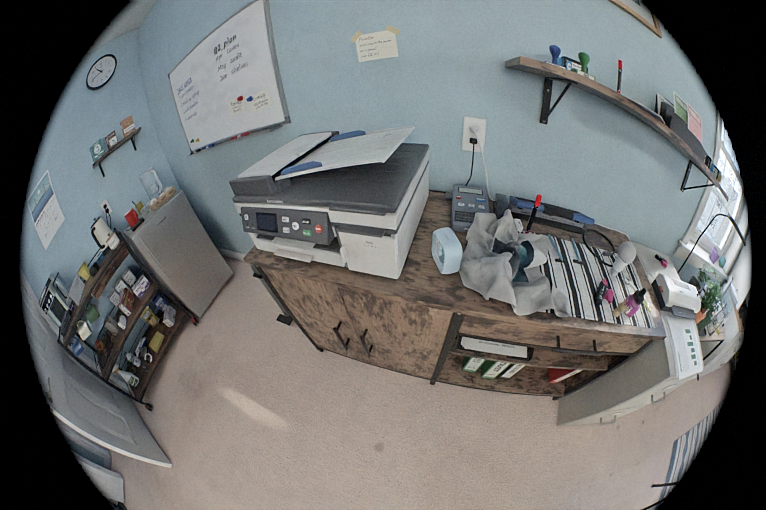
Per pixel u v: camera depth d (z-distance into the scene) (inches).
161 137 36.94
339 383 40.43
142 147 32.96
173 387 36.47
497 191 27.70
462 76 18.69
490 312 16.75
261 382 40.35
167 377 38.13
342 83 22.98
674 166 10.09
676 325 10.23
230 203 48.33
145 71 18.88
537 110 18.10
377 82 22.01
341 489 25.54
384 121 25.77
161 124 33.30
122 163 27.85
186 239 43.82
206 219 58.66
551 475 20.82
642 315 12.84
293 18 15.88
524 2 8.58
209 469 23.86
